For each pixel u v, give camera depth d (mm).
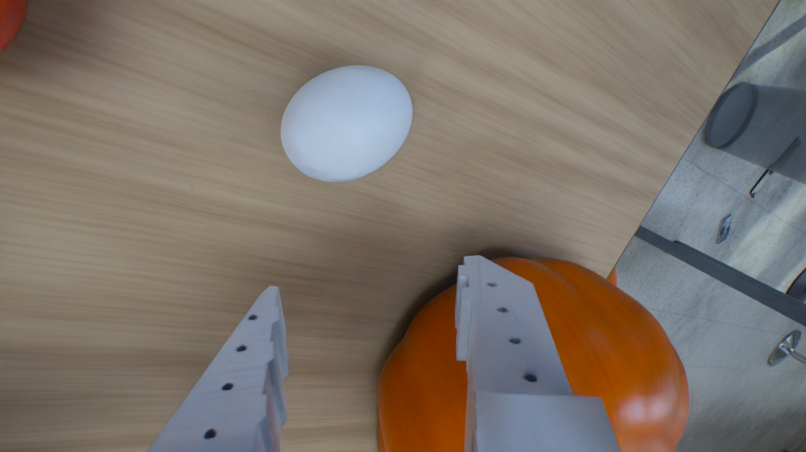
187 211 205
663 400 224
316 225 238
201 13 173
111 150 181
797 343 3366
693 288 2253
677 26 289
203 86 185
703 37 304
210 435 75
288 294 249
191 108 187
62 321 202
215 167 202
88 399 225
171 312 223
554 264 277
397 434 241
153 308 218
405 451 232
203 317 232
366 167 187
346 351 288
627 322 236
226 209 212
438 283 297
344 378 299
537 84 260
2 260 181
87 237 191
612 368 215
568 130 288
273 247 232
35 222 180
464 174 266
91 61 165
